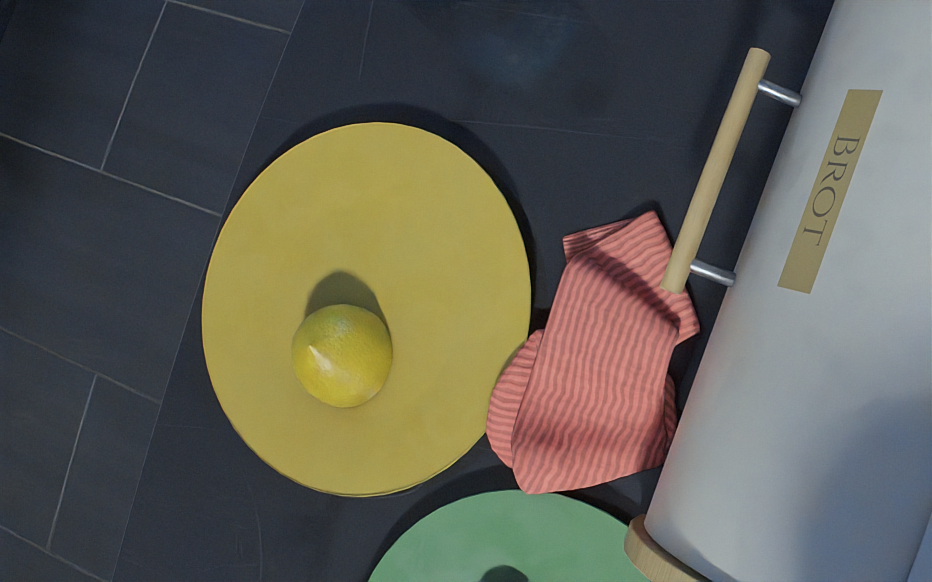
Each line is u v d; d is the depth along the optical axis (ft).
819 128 1.574
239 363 1.917
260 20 5.255
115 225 5.182
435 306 1.921
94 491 5.017
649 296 1.883
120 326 5.111
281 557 1.905
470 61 1.993
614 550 1.826
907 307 1.382
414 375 1.909
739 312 1.586
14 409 5.106
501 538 1.848
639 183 1.940
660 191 1.935
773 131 1.934
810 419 1.405
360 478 1.868
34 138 5.289
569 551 1.839
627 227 1.896
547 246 1.938
